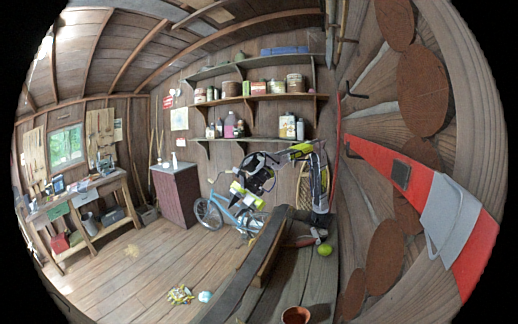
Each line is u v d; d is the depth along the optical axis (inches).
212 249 60.53
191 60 63.61
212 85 65.42
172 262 47.75
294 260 21.40
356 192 23.50
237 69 52.76
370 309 4.33
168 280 37.48
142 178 90.65
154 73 60.44
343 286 13.61
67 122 22.94
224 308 9.83
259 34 50.14
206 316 8.30
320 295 13.55
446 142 2.57
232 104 64.04
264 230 24.22
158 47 40.02
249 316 11.25
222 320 8.16
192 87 66.18
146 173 94.29
